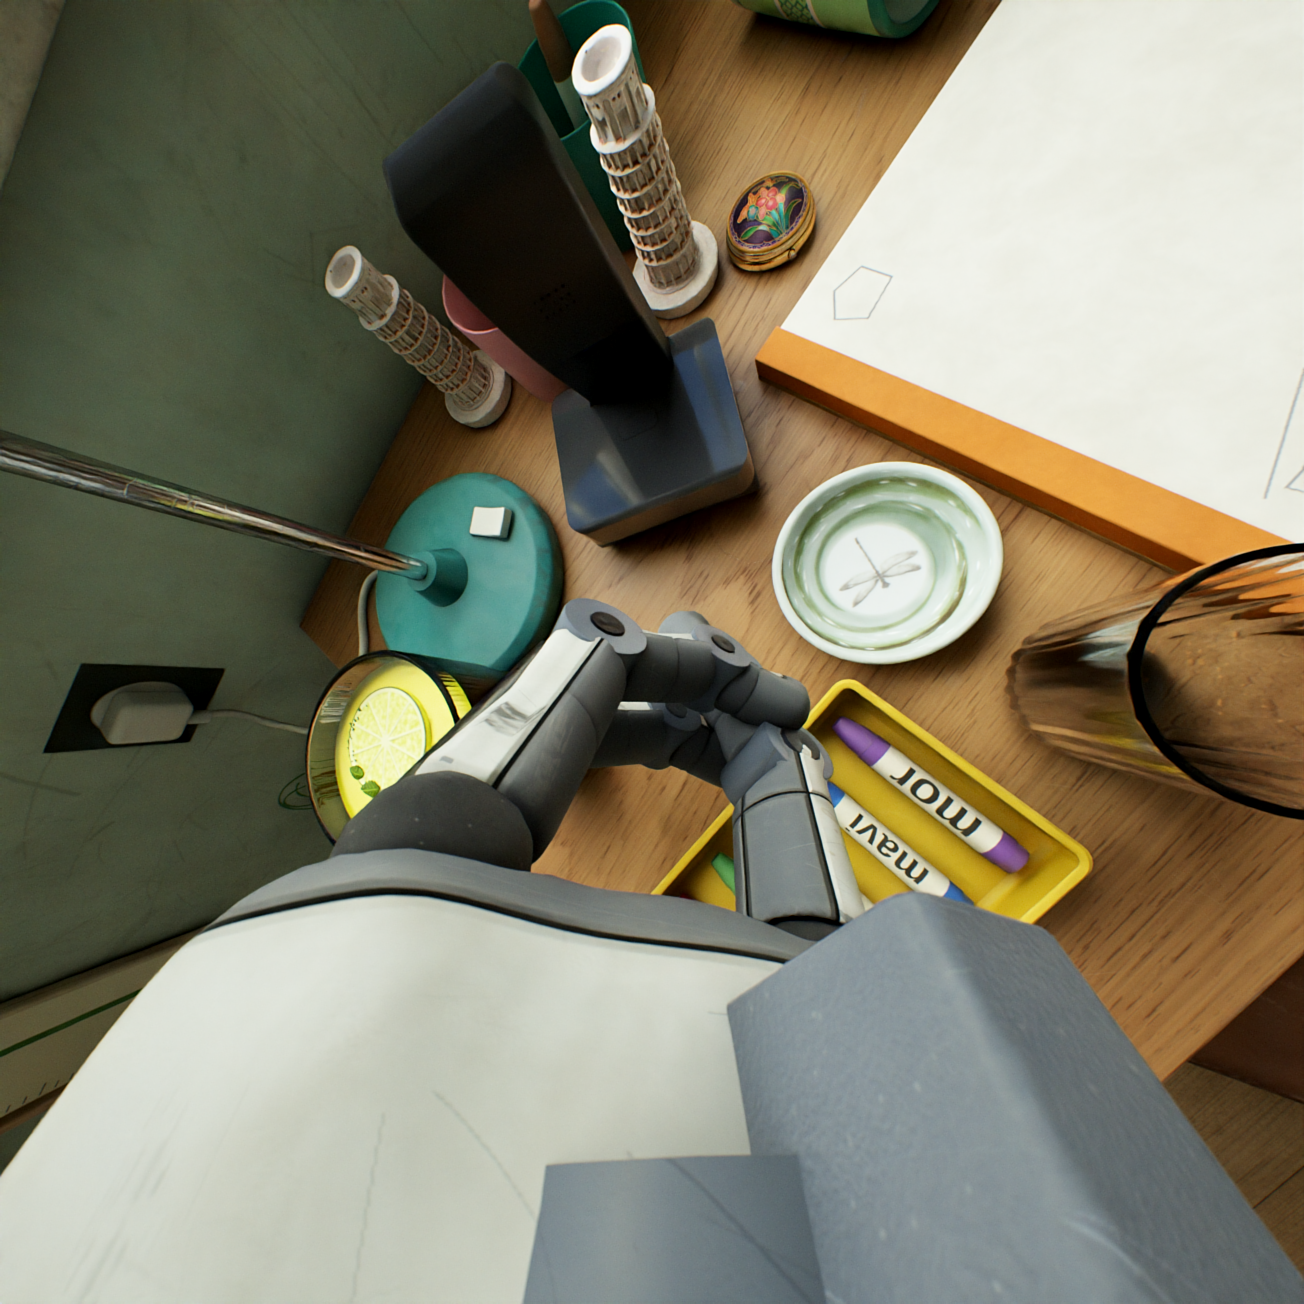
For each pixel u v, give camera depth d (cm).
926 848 21.0
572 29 24.1
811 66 25.8
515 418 32.0
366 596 35.8
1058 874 17.9
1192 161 18.2
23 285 20.7
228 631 35.7
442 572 28.0
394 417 36.0
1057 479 19.0
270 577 35.8
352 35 23.7
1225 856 17.7
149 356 24.7
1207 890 17.8
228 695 38.7
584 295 16.5
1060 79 20.1
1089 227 19.3
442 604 29.5
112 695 32.3
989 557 19.4
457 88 27.9
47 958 39.9
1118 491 18.3
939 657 21.7
